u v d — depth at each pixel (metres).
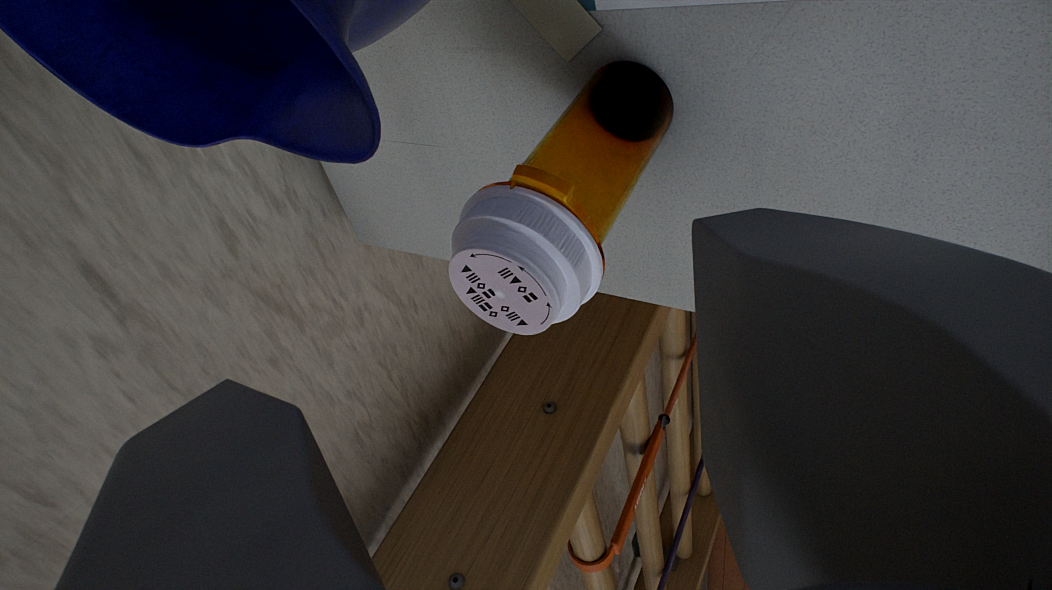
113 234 0.267
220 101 0.142
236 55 0.160
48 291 0.249
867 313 0.070
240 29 0.170
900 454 0.071
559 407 0.494
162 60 0.151
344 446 0.424
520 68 0.235
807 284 0.077
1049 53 0.161
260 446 0.068
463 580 0.410
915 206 0.205
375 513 0.469
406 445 0.488
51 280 0.249
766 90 0.200
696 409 1.133
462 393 0.548
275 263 0.344
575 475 0.450
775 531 0.105
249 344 0.339
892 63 0.178
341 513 0.072
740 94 0.204
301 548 0.051
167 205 0.285
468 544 0.429
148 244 0.280
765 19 0.185
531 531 0.427
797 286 0.078
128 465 0.075
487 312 0.176
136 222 0.274
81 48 0.147
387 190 0.322
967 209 0.198
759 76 0.198
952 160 0.190
